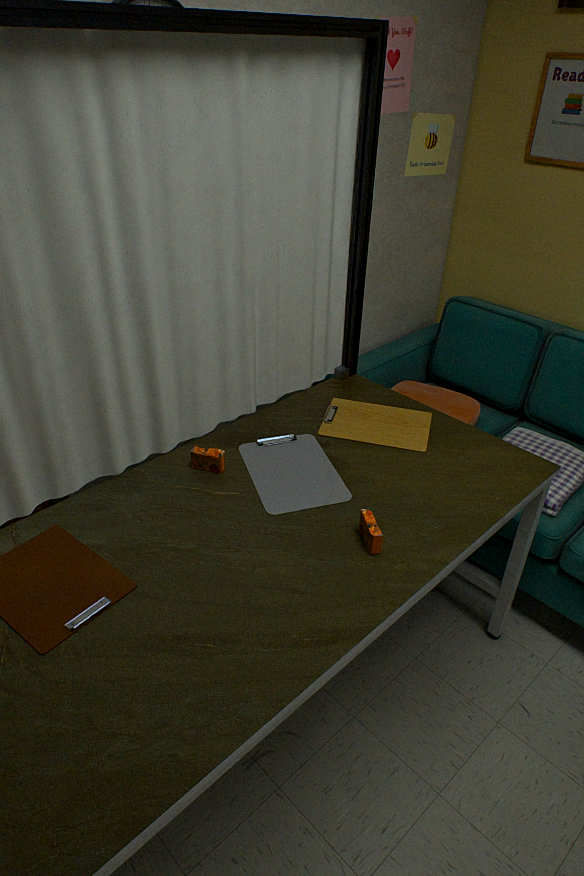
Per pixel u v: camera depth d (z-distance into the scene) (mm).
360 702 1859
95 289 1364
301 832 1551
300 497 1551
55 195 1216
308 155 1631
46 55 1106
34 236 1231
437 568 1351
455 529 1461
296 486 1589
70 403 1451
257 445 1739
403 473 1647
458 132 2443
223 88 1386
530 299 2538
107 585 1284
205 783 969
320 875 1472
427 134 2315
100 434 1538
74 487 1543
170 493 1553
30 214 1208
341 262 1912
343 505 1528
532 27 2163
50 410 1407
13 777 952
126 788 942
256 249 1660
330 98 1610
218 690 1087
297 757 1712
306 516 1489
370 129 1688
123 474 1616
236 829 1553
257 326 1788
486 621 2131
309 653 1156
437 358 2631
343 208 1819
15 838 880
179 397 1676
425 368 2720
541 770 1697
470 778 1674
